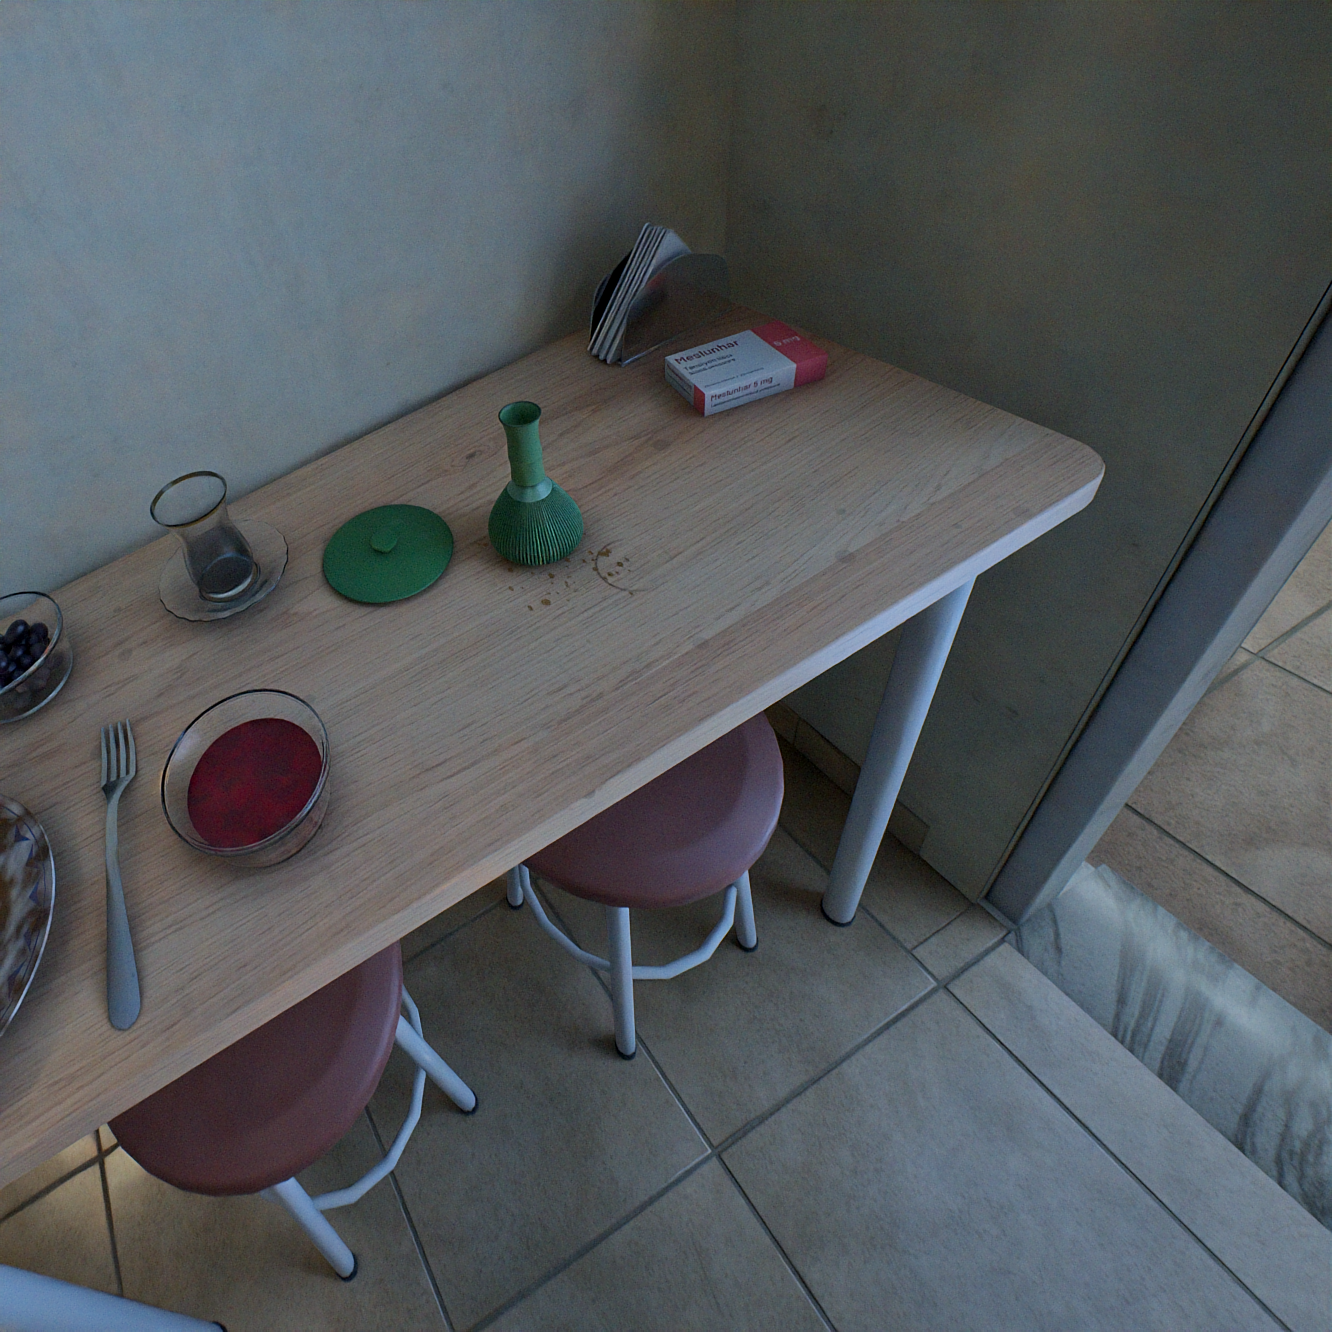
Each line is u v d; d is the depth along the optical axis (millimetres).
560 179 730
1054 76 527
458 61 636
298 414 743
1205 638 610
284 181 627
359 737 511
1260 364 497
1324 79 421
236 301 661
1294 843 933
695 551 553
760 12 697
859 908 997
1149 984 870
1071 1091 827
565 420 700
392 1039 657
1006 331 629
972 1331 728
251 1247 904
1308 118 433
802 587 509
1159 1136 788
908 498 540
